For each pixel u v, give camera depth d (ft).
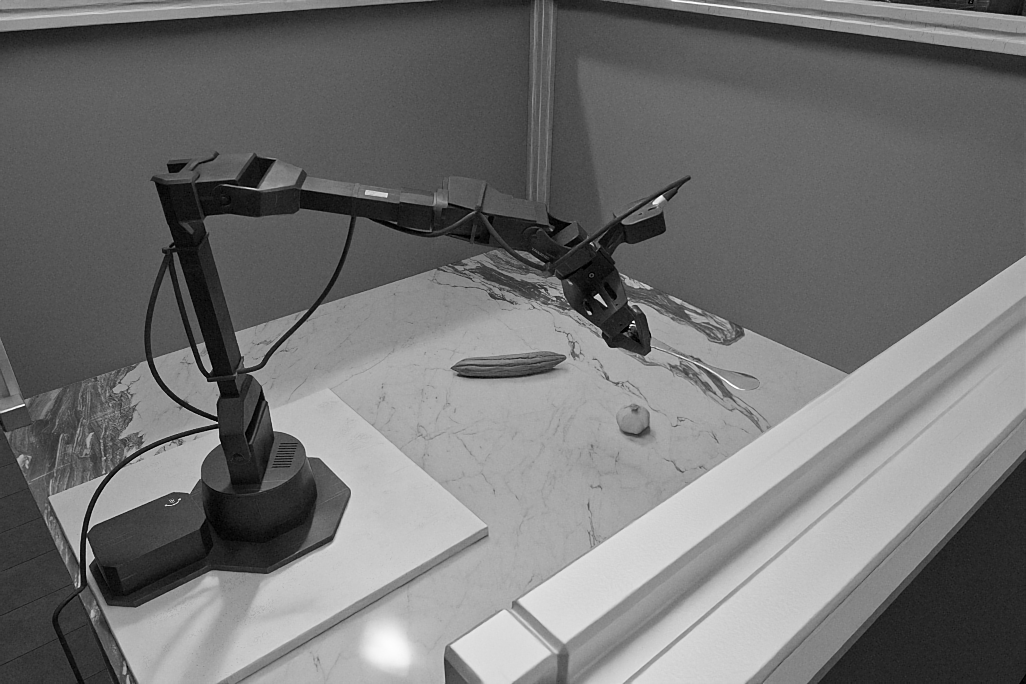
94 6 3.355
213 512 2.937
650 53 4.588
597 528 3.179
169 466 3.400
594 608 0.448
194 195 2.302
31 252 3.671
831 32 3.731
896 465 0.568
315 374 4.175
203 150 4.016
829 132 3.903
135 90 3.688
